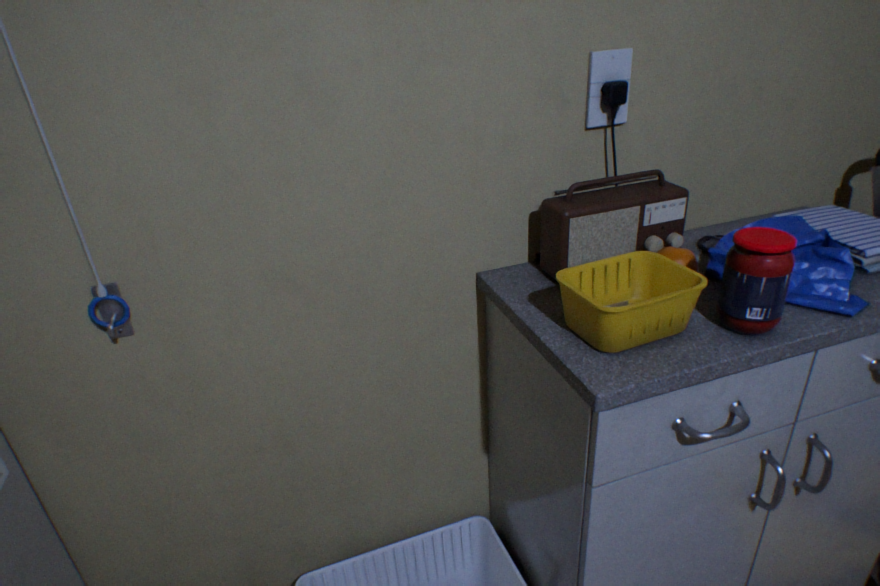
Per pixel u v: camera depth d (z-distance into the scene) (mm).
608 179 946
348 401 1081
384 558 1233
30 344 856
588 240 940
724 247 980
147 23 733
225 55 776
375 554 1223
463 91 899
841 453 985
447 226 990
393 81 860
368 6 806
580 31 917
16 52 704
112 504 1016
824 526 1081
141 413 959
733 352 773
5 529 826
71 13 705
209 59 772
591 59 934
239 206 866
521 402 1001
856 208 1294
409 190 941
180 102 783
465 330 1096
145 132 785
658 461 831
